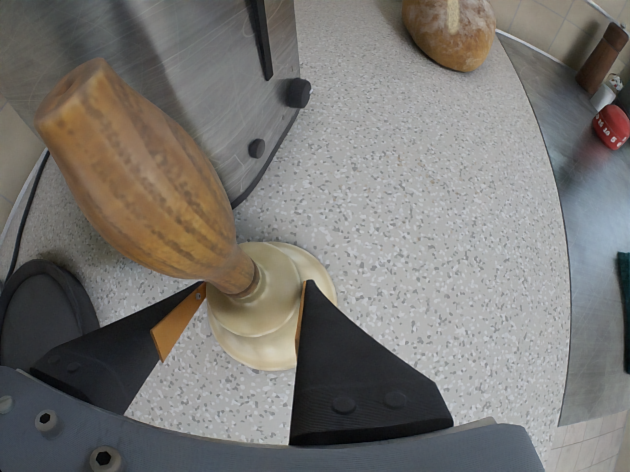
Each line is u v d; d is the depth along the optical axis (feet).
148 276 0.564
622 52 0.727
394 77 0.849
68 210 0.638
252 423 0.447
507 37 1.152
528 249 0.595
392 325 0.531
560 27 0.905
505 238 0.608
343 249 0.596
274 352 0.455
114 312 0.524
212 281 0.252
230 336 0.454
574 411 0.405
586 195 0.677
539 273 0.568
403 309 0.544
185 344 0.507
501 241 0.604
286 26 0.459
